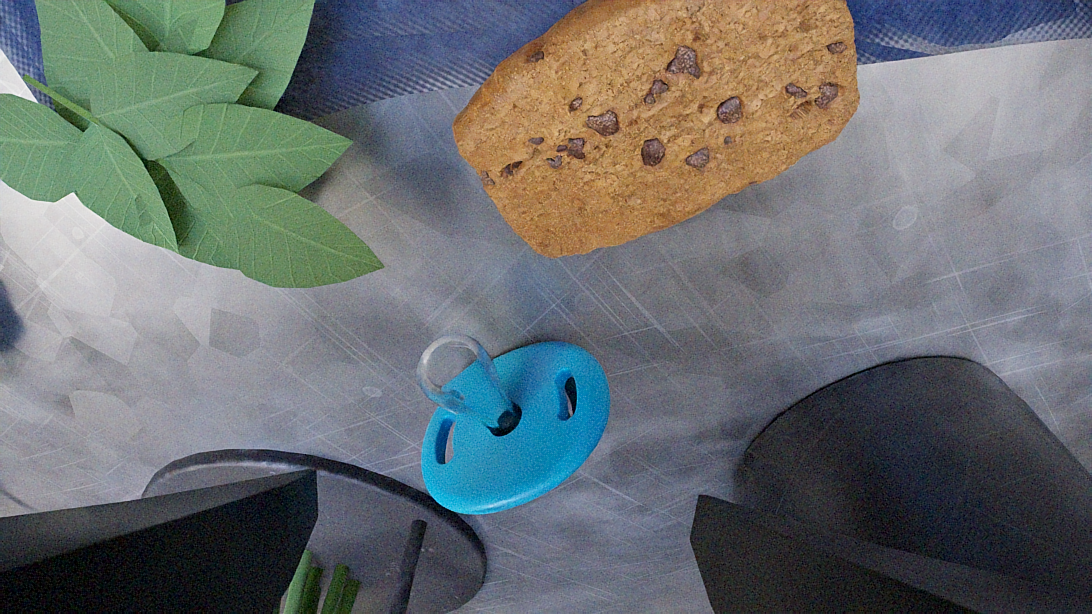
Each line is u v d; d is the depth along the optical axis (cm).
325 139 10.0
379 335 15.3
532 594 26.0
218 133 9.4
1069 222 13.2
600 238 11.8
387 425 17.8
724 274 14.2
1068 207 12.9
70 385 16.7
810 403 16.8
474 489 12.7
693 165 10.7
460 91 11.2
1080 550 10.5
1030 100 11.1
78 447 18.9
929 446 13.6
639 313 15.0
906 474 13.4
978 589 5.0
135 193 10.1
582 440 12.1
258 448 18.6
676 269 14.1
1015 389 17.5
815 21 9.0
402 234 13.3
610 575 24.8
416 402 17.1
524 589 25.6
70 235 13.1
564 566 24.1
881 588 5.6
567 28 9.4
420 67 10.7
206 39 8.7
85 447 18.9
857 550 6.6
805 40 9.2
